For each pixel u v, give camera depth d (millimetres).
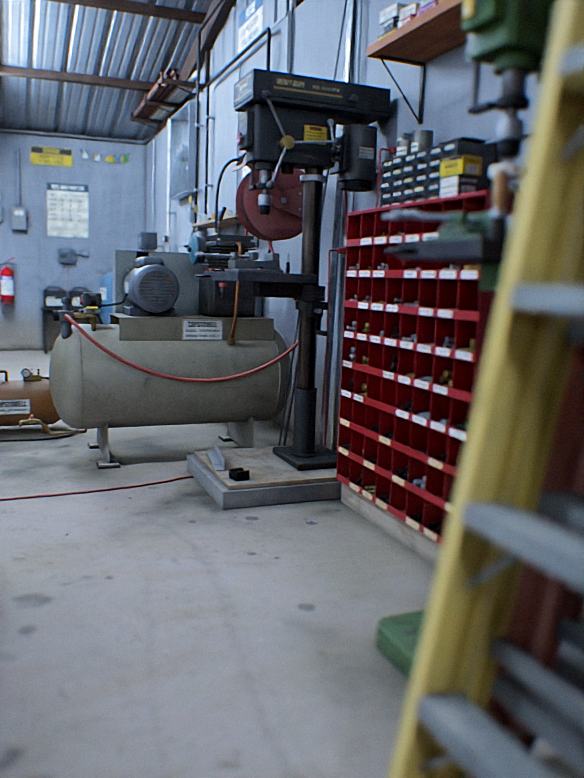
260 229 3558
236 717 1412
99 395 3155
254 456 3168
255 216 3532
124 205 8163
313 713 1435
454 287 2158
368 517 2636
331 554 2297
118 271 3515
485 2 1360
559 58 879
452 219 1434
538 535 839
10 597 1898
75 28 5839
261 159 2769
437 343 2167
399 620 1719
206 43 5741
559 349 995
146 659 1618
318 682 1550
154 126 7808
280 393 3497
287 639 1736
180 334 3332
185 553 2262
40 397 3838
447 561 991
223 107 5209
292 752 1309
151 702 1451
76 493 2829
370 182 2972
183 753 1294
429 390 2191
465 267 2016
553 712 982
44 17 5648
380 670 1607
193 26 5944
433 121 2649
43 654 1618
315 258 2939
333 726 1393
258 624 1808
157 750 1299
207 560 2212
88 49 6174
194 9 5697
